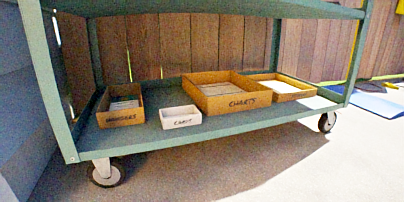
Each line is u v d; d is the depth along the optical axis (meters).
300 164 0.517
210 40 0.862
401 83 1.441
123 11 0.546
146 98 0.689
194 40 0.839
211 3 0.462
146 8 0.523
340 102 0.622
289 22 0.960
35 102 0.470
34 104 0.463
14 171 0.356
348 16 0.462
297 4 0.382
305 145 0.605
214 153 0.587
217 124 0.500
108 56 0.745
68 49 0.677
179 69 0.870
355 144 0.586
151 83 0.803
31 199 0.381
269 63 1.018
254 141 0.644
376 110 0.820
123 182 0.466
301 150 0.580
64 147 0.329
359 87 1.275
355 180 0.431
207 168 0.523
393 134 0.630
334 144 0.597
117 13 0.584
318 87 0.716
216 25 0.842
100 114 0.460
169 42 0.807
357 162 0.497
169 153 0.589
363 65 1.363
